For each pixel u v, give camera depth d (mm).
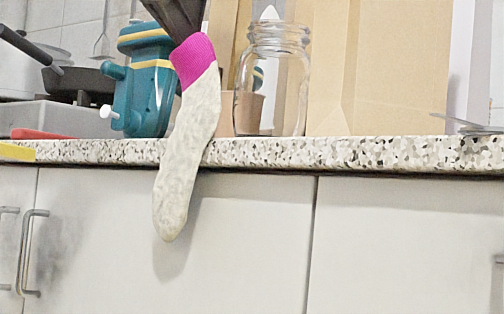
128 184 1183
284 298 955
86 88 1652
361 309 878
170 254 1103
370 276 875
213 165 1040
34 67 1893
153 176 1146
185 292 1074
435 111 991
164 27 1083
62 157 1271
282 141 955
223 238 1036
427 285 826
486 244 786
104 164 1237
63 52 1949
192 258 1071
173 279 1093
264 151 973
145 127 1306
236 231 1021
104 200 1219
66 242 1275
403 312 842
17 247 1373
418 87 979
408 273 843
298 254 947
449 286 809
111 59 2248
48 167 1338
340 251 906
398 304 847
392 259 858
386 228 867
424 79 984
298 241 950
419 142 826
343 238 905
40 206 1338
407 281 842
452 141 800
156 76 1318
